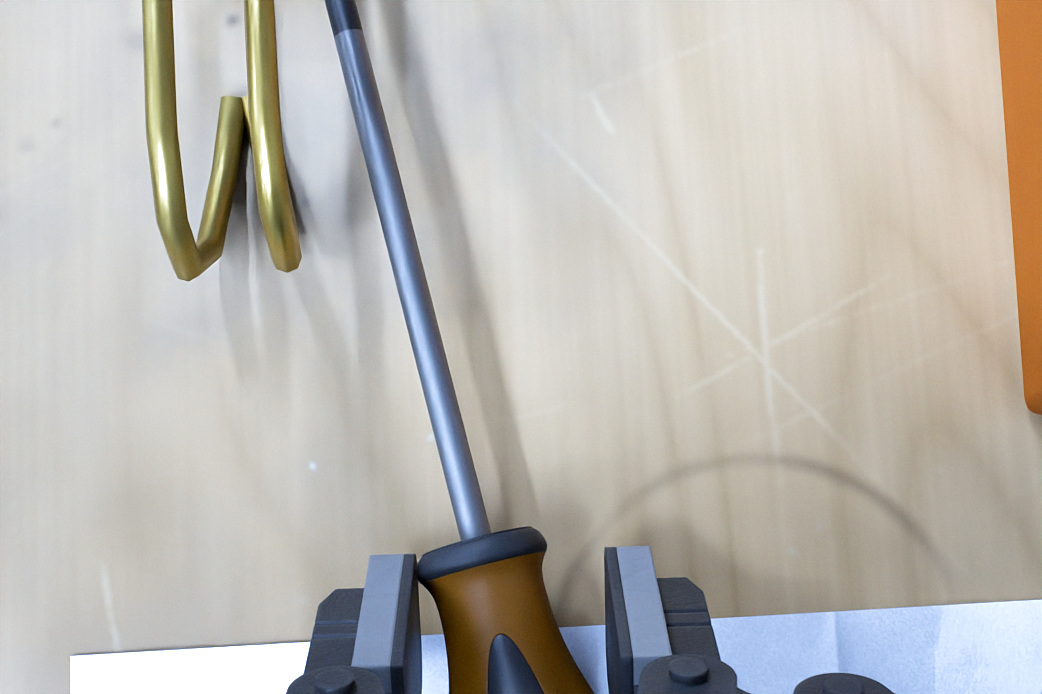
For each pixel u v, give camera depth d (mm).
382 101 280
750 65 281
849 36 282
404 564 246
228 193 272
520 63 281
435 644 264
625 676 219
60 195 278
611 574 241
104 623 266
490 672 238
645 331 273
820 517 268
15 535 268
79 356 273
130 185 278
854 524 268
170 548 267
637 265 275
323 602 244
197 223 277
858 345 273
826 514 268
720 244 276
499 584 241
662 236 276
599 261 275
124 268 275
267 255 276
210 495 269
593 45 282
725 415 271
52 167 278
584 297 274
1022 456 269
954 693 262
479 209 277
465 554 240
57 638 265
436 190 277
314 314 274
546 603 245
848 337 273
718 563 267
